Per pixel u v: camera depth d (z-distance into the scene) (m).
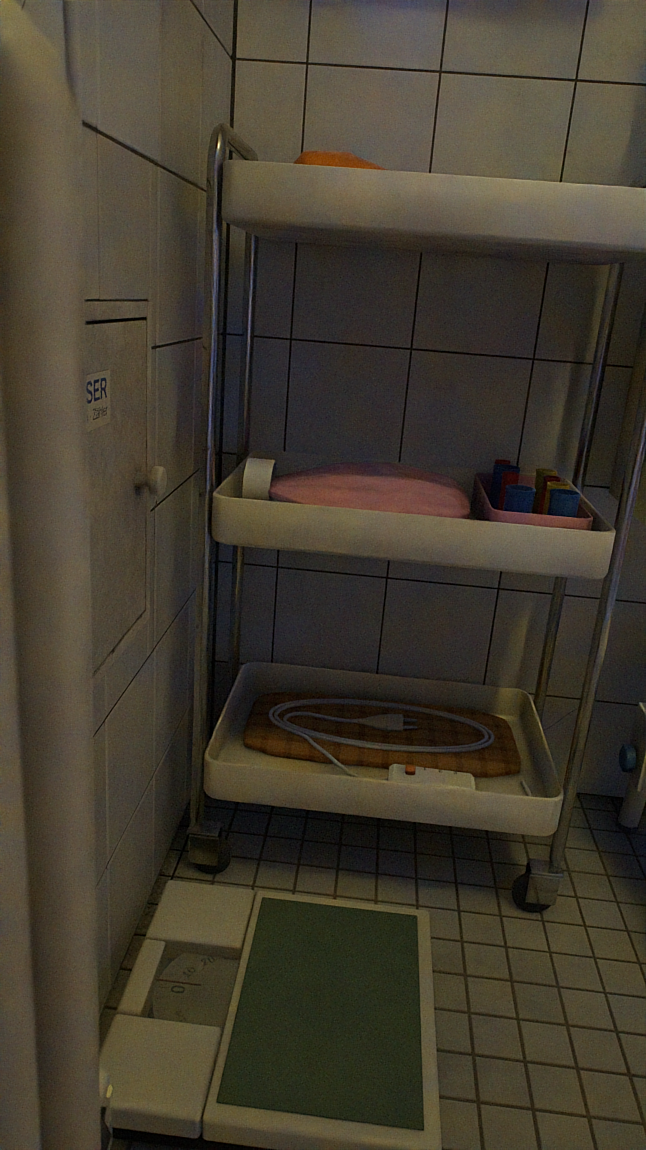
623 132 0.937
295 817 1.108
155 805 0.928
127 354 0.667
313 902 0.876
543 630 1.136
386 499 0.854
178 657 0.971
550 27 0.911
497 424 1.053
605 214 0.703
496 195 0.706
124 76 0.605
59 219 0.238
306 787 0.910
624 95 0.925
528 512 0.853
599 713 1.169
